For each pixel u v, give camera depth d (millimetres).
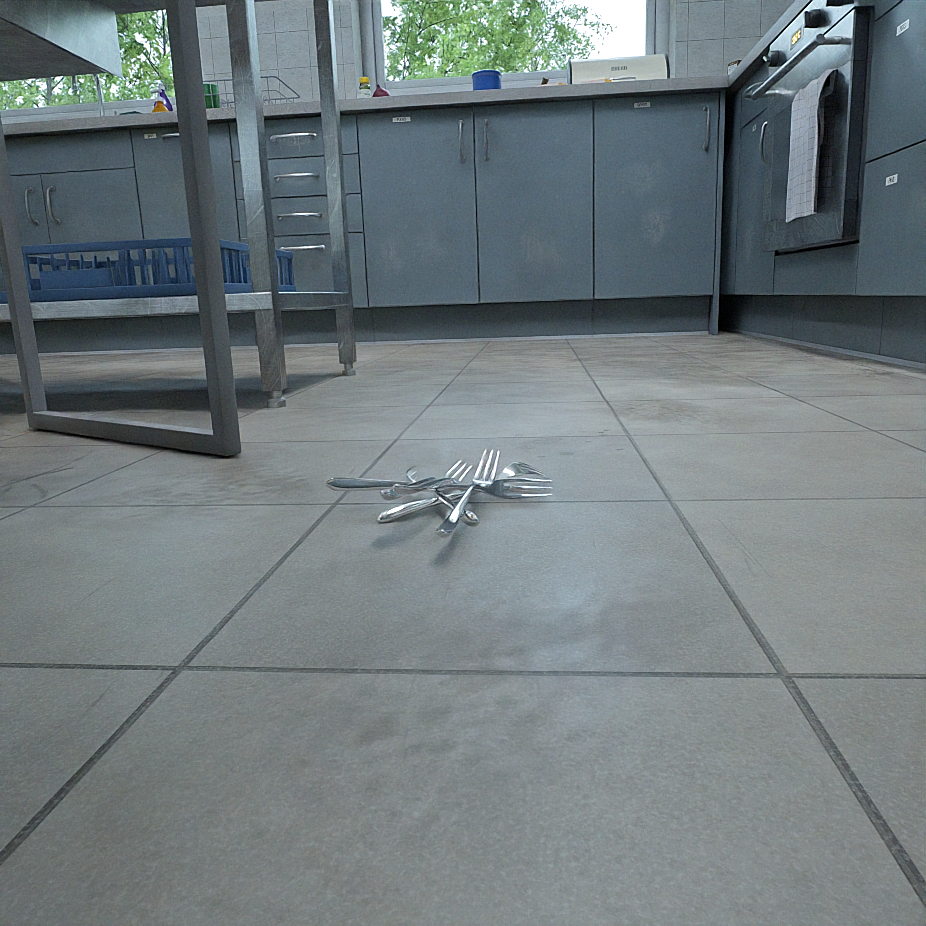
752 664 355
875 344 1710
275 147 2779
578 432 959
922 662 350
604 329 2880
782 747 291
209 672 368
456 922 215
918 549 498
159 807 269
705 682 341
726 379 1446
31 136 2854
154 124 2772
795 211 1892
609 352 2174
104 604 457
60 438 1063
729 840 243
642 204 2705
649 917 214
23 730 322
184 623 426
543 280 2797
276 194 2817
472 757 292
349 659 376
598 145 2674
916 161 1384
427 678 354
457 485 647
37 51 1500
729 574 468
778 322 2398
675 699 328
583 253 2762
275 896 227
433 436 969
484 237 2782
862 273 1627
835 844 239
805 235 1855
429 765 288
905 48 1413
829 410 1053
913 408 1044
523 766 285
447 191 2757
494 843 246
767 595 434
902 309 1579
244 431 1062
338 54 3218
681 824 251
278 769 289
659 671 353
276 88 3273
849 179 1629
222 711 332
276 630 413
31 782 286
